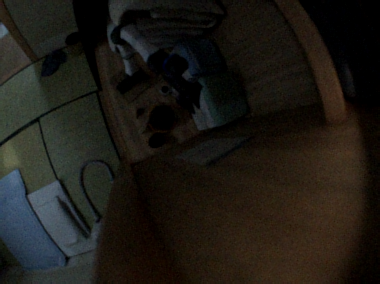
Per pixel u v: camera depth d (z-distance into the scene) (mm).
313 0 200
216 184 252
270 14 489
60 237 818
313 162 170
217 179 270
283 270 59
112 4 391
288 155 233
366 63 107
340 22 117
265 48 633
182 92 506
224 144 509
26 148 871
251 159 295
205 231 144
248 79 835
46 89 1024
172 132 932
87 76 1289
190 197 239
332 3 103
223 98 784
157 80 903
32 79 895
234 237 119
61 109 1139
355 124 173
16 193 658
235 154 367
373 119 132
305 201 115
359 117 182
